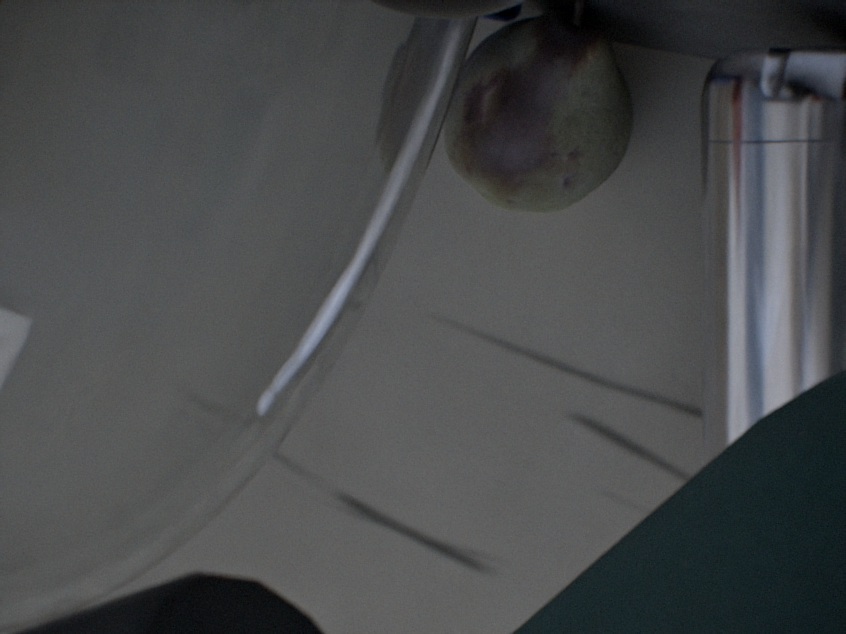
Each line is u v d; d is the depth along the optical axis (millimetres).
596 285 781
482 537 795
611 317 776
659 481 754
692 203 763
